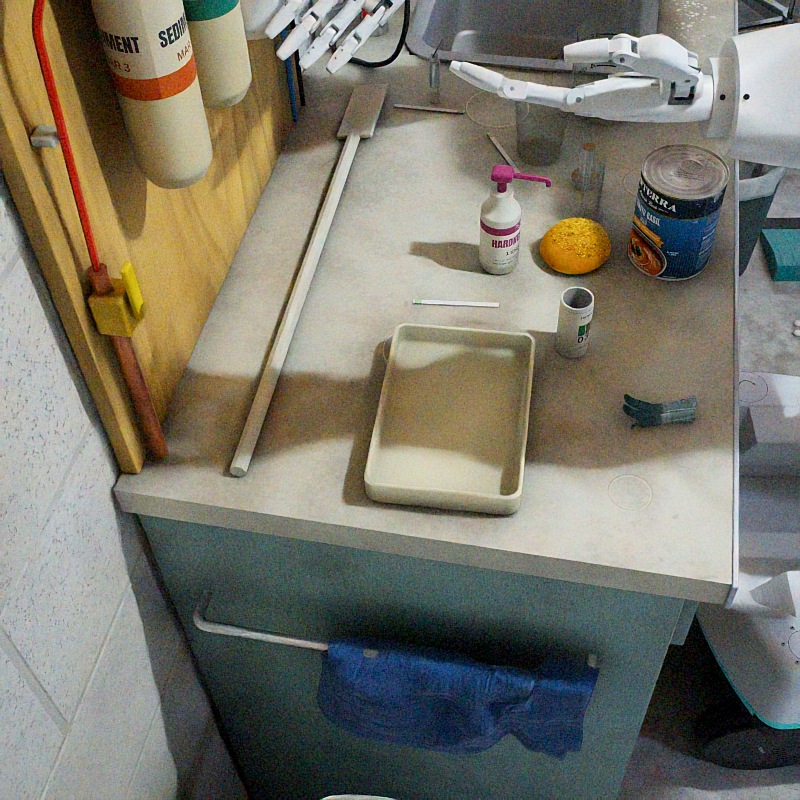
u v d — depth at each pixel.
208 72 0.883
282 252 1.180
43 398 0.837
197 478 0.985
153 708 1.174
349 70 1.405
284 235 1.198
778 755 1.608
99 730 1.033
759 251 2.431
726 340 1.072
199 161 0.836
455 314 1.109
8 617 0.827
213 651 1.236
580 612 1.000
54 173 0.761
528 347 1.055
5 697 0.837
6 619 0.824
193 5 0.836
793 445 1.611
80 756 0.996
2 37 0.672
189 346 1.074
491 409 1.021
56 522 0.887
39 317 0.814
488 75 0.711
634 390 1.035
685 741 1.704
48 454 0.857
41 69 0.679
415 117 1.333
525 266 1.152
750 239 2.277
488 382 1.042
